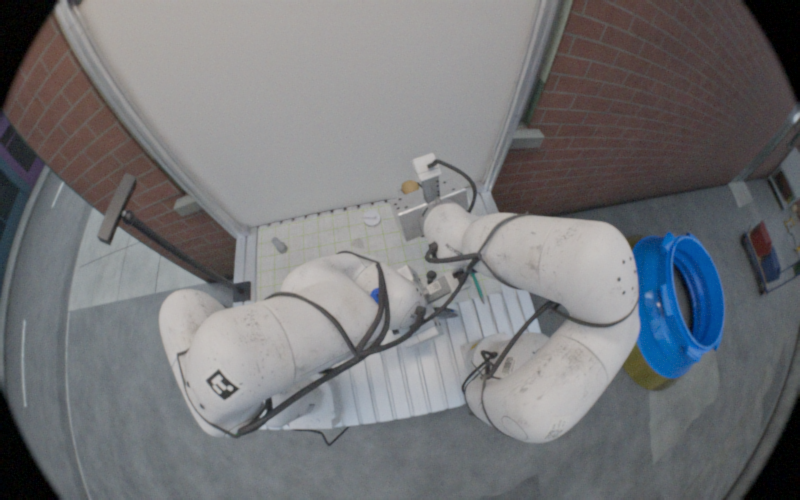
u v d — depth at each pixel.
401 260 0.738
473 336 0.649
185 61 0.289
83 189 0.504
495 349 0.491
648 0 0.313
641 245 1.339
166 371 1.206
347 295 0.260
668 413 0.983
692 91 0.610
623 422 1.033
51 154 0.305
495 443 1.084
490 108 0.557
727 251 1.463
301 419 0.500
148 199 0.712
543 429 0.165
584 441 1.026
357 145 0.601
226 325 0.156
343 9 0.308
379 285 0.307
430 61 0.430
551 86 0.685
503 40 0.393
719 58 0.370
